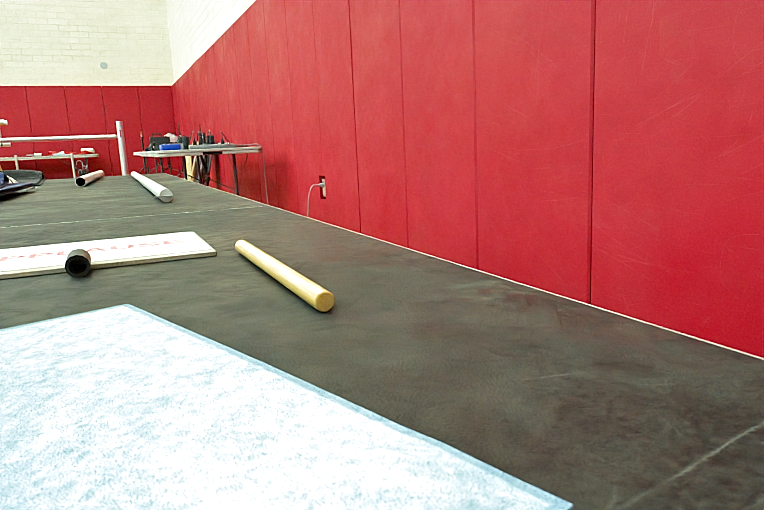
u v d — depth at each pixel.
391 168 3.047
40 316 0.470
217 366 0.339
